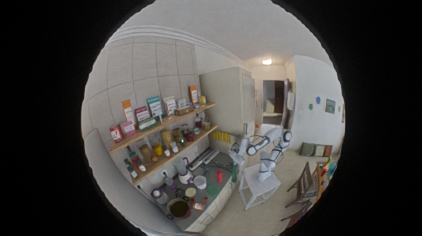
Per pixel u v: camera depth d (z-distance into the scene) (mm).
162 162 632
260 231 468
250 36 914
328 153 962
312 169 1107
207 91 1161
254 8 295
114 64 325
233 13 443
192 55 999
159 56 665
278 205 845
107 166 236
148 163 609
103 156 241
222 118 1180
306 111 1507
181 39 780
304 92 1407
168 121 667
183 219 467
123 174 459
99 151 208
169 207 538
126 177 478
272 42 960
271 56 1702
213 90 1103
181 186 862
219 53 1478
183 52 880
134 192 406
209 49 1239
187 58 949
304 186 568
